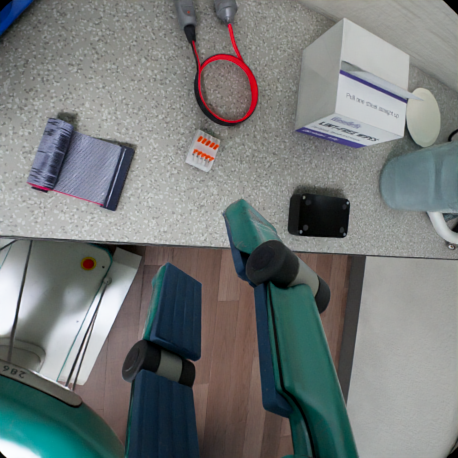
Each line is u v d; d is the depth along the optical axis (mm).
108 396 1144
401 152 443
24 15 225
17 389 232
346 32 285
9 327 797
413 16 337
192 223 307
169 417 83
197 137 286
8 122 230
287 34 337
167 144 288
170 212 296
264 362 55
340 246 403
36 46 233
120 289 982
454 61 413
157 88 280
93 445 248
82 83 252
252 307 1404
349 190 401
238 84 316
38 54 235
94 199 258
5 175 233
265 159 339
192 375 103
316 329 62
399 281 1382
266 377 53
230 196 323
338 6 344
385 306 1442
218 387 1359
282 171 351
